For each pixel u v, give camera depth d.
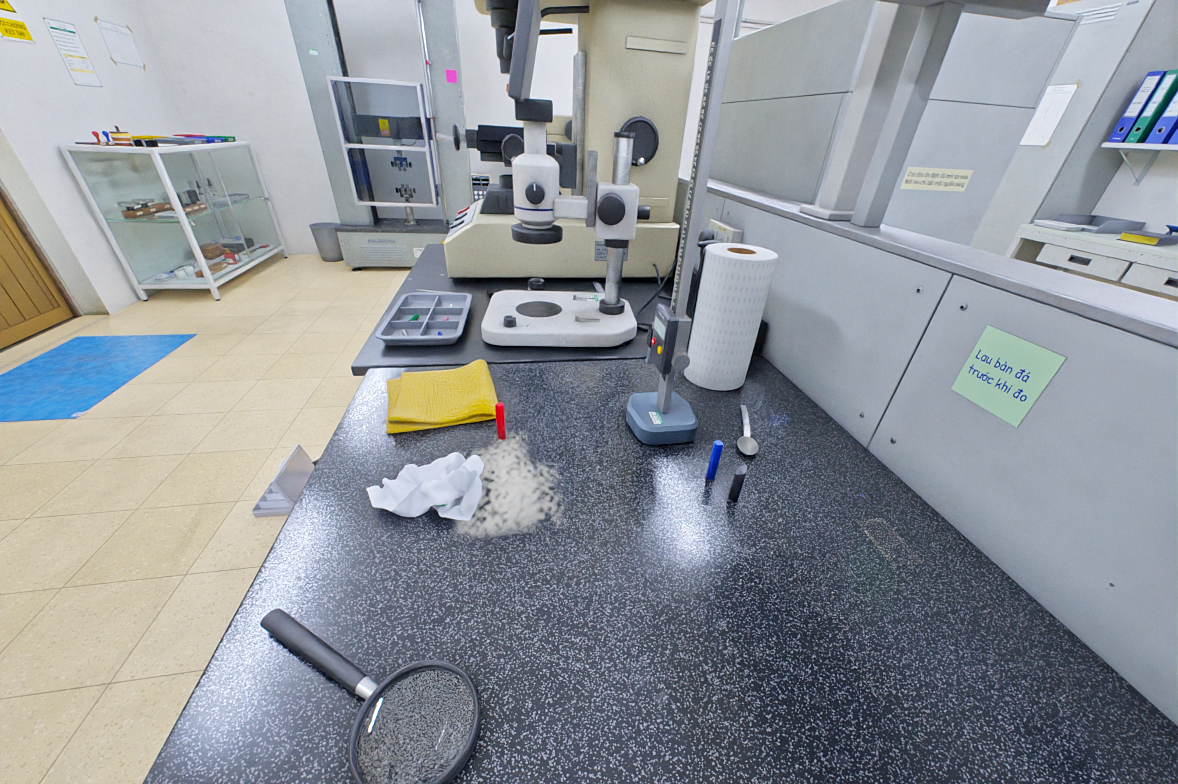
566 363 0.767
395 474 0.506
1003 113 0.851
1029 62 0.809
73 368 2.179
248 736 0.288
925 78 0.542
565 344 0.804
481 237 1.058
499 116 3.831
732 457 0.566
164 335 2.541
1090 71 2.401
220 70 3.354
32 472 1.570
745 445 0.588
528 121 0.696
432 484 0.445
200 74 3.346
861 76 0.616
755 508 0.490
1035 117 2.659
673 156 1.073
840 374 0.652
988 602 0.404
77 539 1.343
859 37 0.750
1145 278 2.172
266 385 2.147
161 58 3.262
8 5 2.272
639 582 0.402
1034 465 0.412
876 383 0.587
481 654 0.340
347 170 3.454
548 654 0.343
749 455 0.572
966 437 0.473
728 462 0.557
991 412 0.446
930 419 0.513
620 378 0.731
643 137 1.015
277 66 3.400
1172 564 0.327
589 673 0.332
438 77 3.245
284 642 0.330
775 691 0.329
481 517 0.458
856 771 0.289
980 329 0.453
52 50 2.487
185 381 2.138
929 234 0.966
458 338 0.831
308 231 4.045
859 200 0.638
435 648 0.342
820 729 0.309
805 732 0.307
